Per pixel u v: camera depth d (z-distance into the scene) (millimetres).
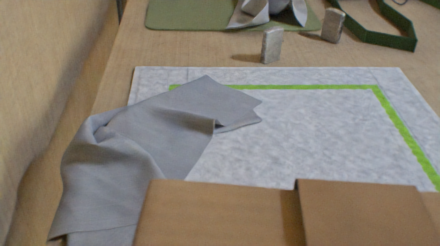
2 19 465
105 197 433
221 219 169
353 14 888
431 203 173
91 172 462
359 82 648
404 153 512
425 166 493
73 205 421
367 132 544
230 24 806
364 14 889
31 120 548
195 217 169
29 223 539
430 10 921
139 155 470
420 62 717
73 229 396
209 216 170
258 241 160
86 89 831
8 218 477
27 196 533
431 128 556
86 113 830
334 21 750
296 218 171
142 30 791
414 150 517
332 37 766
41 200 582
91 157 474
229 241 160
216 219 168
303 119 563
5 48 472
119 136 476
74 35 751
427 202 173
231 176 468
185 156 491
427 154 511
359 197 173
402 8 925
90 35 869
